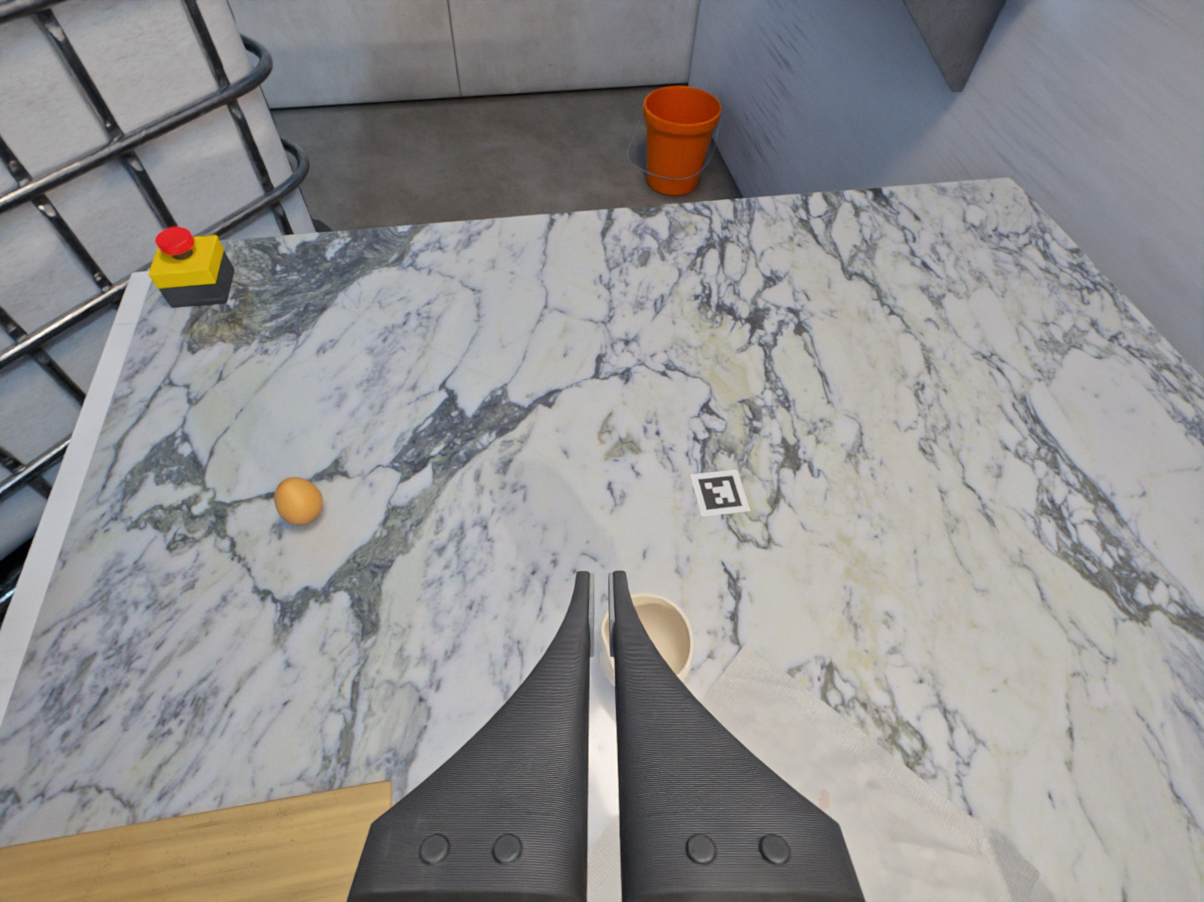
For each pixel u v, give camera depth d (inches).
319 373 29.25
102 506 25.05
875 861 18.76
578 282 33.21
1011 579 24.07
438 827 4.00
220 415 27.75
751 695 21.40
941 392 29.37
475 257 34.20
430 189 89.92
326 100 101.59
